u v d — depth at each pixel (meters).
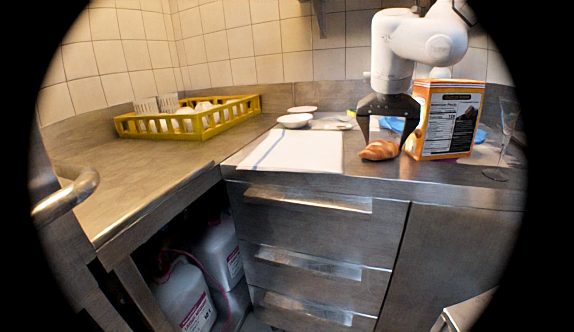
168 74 1.220
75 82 0.767
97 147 0.855
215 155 0.633
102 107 0.894
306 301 0.695
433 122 0.452
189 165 0.578
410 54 0.313
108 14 0.834
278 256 0.624
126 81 0.986
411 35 0.291
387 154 0.497
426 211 0.428
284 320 0.795
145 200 0.387
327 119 0.923
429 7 0.759
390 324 0.607
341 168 0.481
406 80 0.366
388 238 0.487
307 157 0.550
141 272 0.823
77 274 0.250
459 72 0.821
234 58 1.154
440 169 0.446
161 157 0.657
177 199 0.449
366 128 0.498
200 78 1.278
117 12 0.873
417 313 0.552
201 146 0.724
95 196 0.456
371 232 0.496
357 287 0.586
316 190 0.504
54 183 0.225
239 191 0.590
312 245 0.578
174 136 0.818
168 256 0.979
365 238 0.509
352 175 0.453
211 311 0.805
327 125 0.839
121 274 0.366
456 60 0.272
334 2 0.883
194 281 0.715
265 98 1.164
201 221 1.279
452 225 0.419
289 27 0.993
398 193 0.432
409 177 0.427
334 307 0.659
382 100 0.420
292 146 0.635
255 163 0.533
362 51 0.930
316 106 1.096
